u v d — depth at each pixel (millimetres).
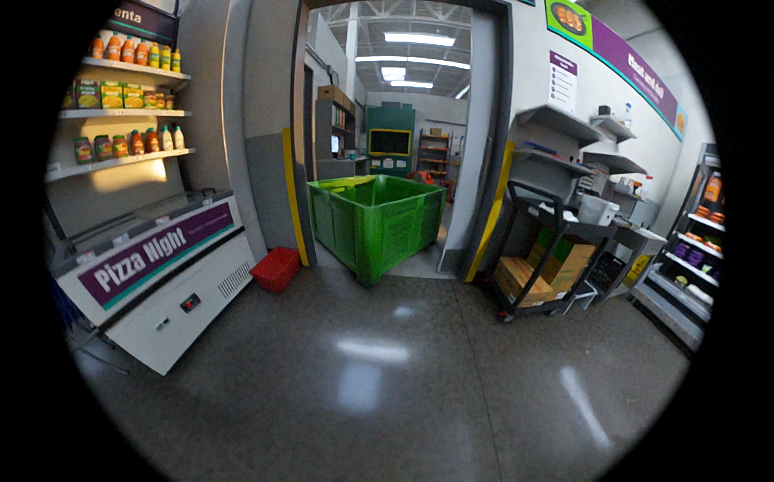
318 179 2406
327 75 2038
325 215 1478
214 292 746
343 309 1062
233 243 938
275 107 888
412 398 548
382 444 351
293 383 557
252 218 1218
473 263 1246
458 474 207
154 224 398
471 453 276
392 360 745
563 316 842
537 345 697
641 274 577
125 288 233
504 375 585
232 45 574
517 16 456
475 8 543
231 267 912
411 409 498
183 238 561
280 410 419
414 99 4646
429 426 417
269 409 407
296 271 1346
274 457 226
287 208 1210
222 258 837
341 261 1578
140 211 478
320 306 1061
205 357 504
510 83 680
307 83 1708
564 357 555
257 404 408
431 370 683
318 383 585
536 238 988
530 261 1020
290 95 845
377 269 1245
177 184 842
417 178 3115
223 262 844
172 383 287
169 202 653
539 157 756
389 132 5031
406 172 4848
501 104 798
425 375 658
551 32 439
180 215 540
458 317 1012
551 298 837
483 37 651
